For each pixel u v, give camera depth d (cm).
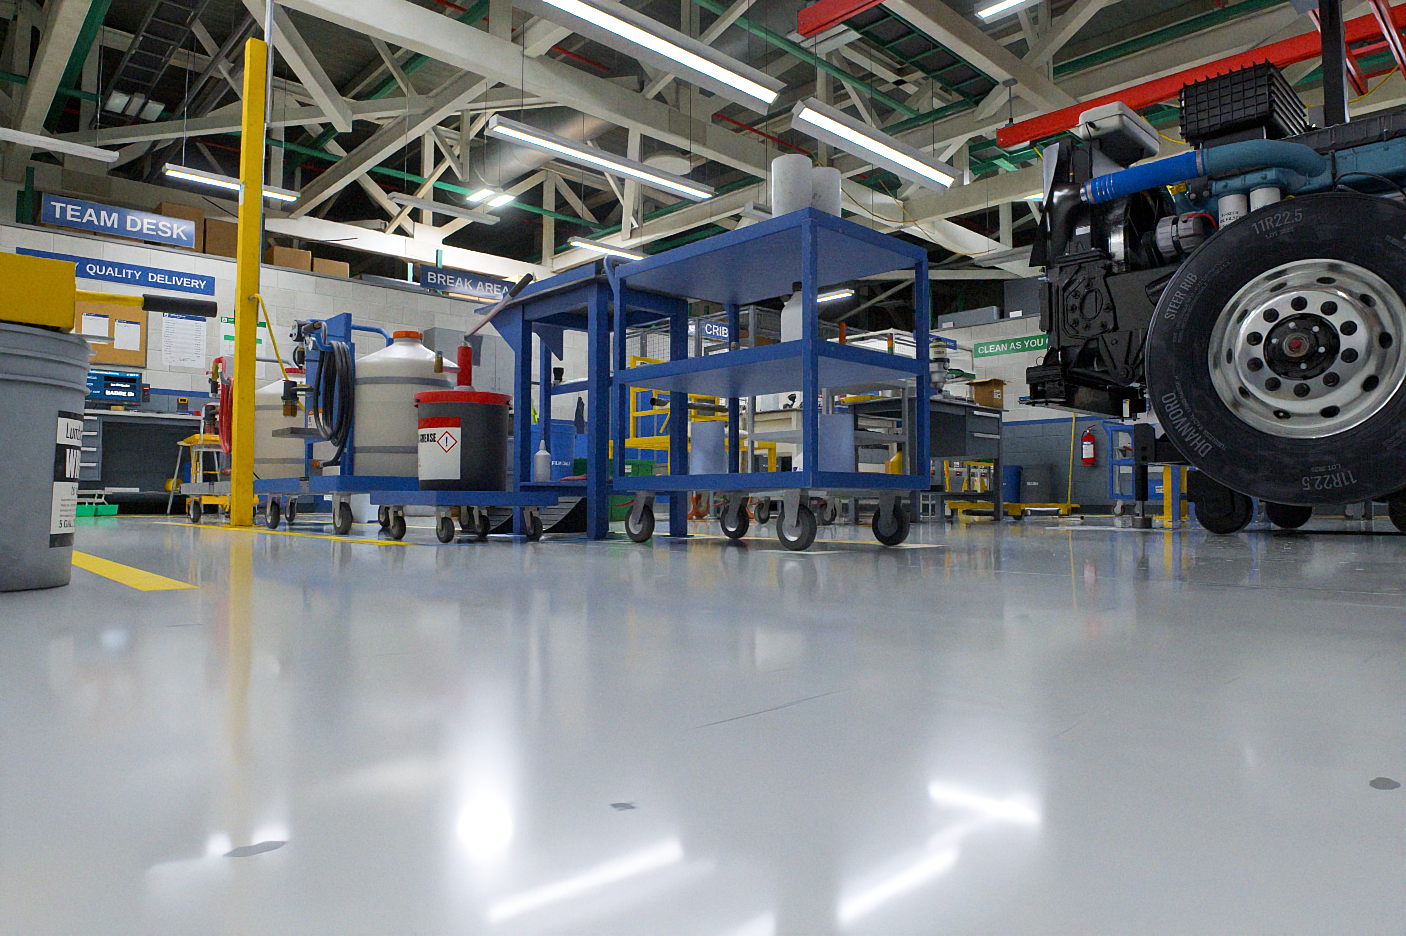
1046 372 414.9
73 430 127.0
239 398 416.1
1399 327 268.4
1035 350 1159.2
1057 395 411.7
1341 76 534.3
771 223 233.0
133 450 835.3
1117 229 405.4
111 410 768.3
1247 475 295.7
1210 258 305.6
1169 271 384.0
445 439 282.0
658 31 629.1
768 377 264.1
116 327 825.0
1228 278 301.5
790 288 292.5
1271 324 288.5
